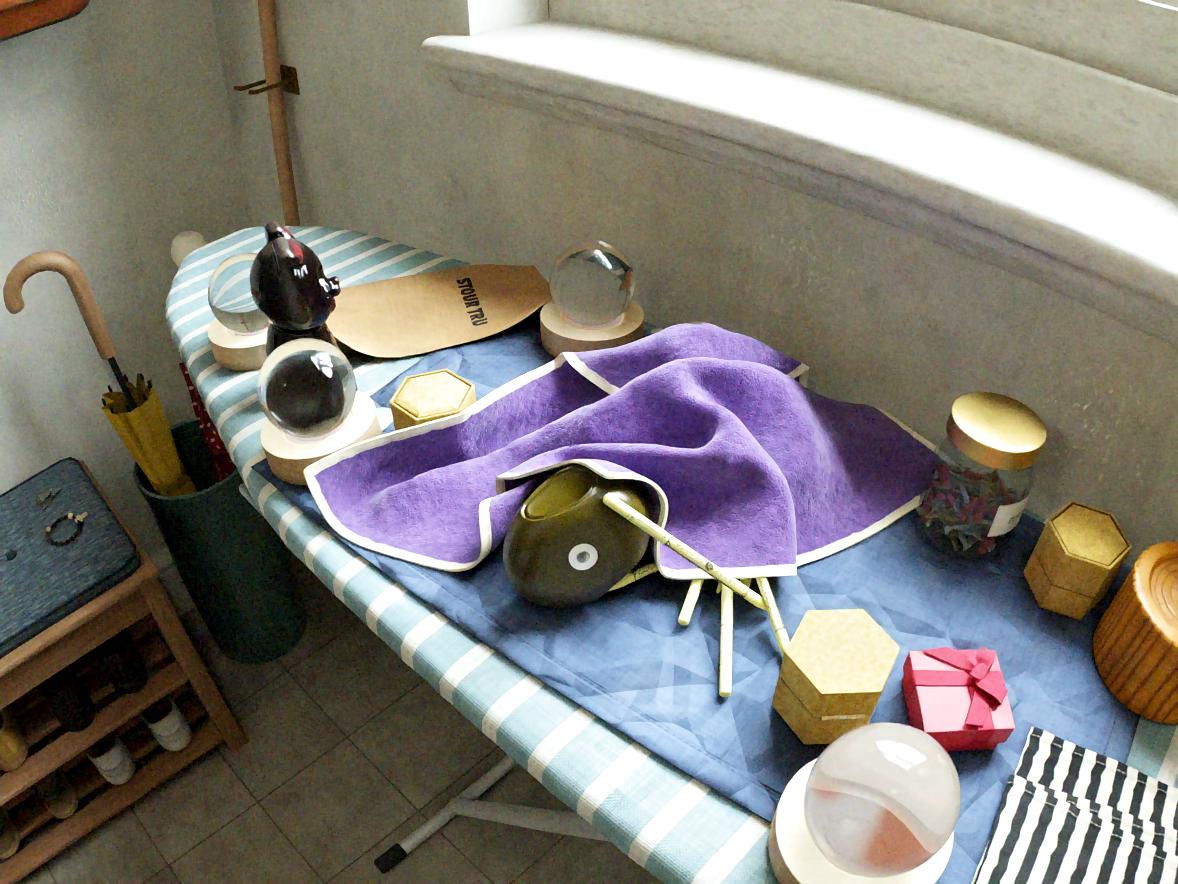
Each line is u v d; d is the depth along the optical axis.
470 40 0.779
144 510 1.475
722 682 0.443
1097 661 0.442
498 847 1.256
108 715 1.159
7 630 0.961
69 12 0.864
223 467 1.318
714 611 0.493
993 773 0.397
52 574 1.039
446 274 0.818
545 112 0.768
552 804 1.317
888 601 0.494
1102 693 0.429
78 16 0.997
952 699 0.408
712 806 0.398
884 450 0.595
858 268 0.625
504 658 0.472
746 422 0.543
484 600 0.501
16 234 1.079
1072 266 0.482
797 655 0.403
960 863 0.359
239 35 1.129
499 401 0.591
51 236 1.126
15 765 1.054
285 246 0.571
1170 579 0.417
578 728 0.436
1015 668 0.449
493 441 0.598
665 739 0.426
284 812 1.290
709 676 0.457
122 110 1.124
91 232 1.177
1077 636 0.463
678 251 0.750
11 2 0.766
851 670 0.394
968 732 0.394
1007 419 0.483
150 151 1.193
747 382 0.543
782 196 0.643
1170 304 0.425
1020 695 0.434
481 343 0.719
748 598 0.478
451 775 1.358
